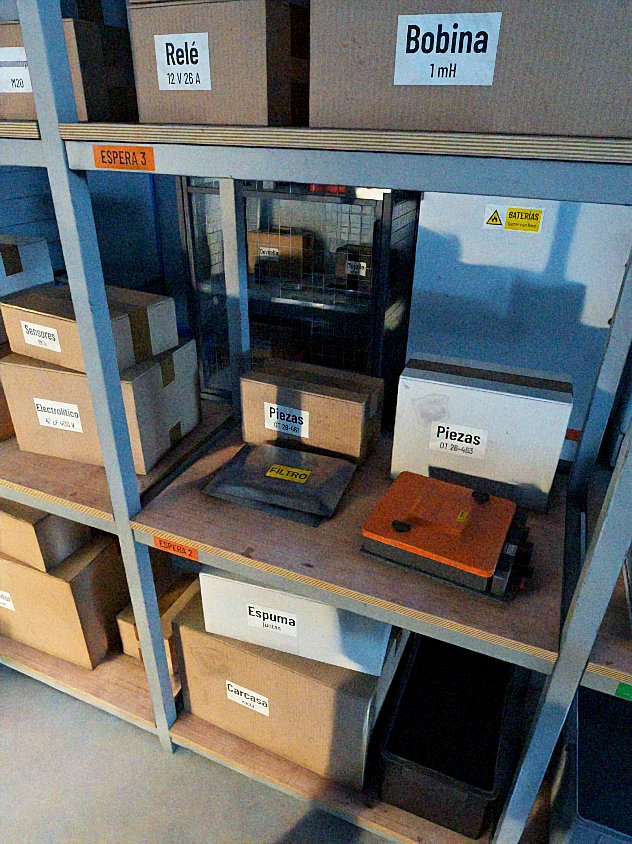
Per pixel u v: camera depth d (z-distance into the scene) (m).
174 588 1.468
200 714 1.280
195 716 1.294
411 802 1.098
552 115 0.547
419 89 0.577
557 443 0.949
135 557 1.020
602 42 0.509
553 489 1.080
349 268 2.633
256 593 1.042
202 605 1.199
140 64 0.706
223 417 1.311
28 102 0.855
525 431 0.960
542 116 0.550
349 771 1.130
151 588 1.086
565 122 0.546
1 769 1.273
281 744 1.192
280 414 1.142
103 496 1.032
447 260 2.132
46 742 1.332
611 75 0.517
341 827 1.185
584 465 1.053
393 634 1.141
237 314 1.200
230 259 1.148
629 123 0.528
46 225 3.201
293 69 0.688
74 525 1.316
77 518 1.041
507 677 1.232
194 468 1.120
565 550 0.959
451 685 1.372
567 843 0.956
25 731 1.354
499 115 0.563
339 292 2.545
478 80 0.555
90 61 0.822
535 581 0.863
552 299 2.050
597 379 0.978
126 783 1.254
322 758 1.150
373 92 0.593
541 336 2.122
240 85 0.661
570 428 2.235
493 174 0.532
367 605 0.851
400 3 0.549
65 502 1.026
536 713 0.838
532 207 1.943
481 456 1.010
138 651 1.408
